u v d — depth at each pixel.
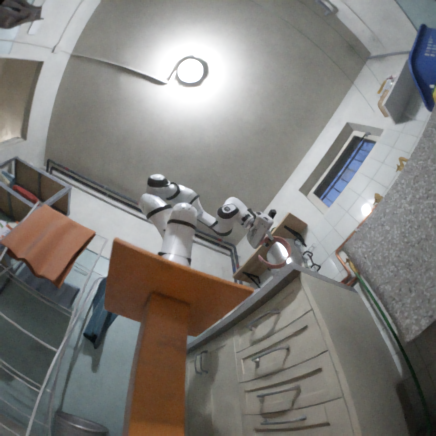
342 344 0.353
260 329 0.619
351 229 0.976
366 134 1.150
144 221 2.019
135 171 1.794
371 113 1.012
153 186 0.831
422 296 0.202
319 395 0.271
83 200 1.661
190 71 1.214
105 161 1.692
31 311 0.630
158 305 0.371
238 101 1.474
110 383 0.643
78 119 1.380
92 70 1.113
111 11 0.738
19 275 0.625
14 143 0.924
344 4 0.564
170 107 1.469
